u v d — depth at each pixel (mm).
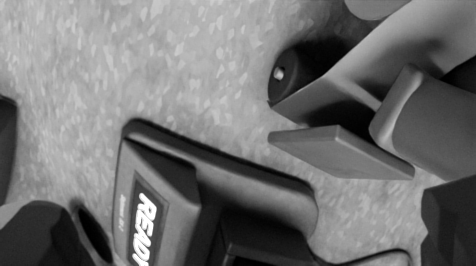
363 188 355
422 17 225
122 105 253
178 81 269
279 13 288
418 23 228
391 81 253
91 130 244
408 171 239
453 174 177
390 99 213
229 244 263
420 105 201
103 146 251
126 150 239
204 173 275
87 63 235
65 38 223
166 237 241
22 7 188
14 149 194
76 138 238
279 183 306
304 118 280
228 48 279
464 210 55
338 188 344
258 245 277
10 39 182
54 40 217
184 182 250
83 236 208
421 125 196
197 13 264
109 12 237
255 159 307
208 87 279
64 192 231
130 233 242
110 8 237
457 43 237
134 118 259
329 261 362
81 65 233
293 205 311
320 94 259
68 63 227
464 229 52
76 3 223
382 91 258
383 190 365
